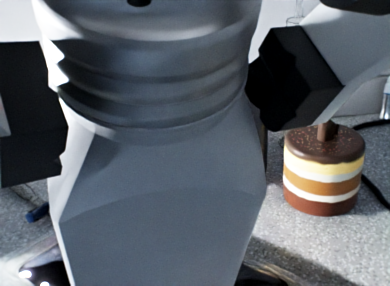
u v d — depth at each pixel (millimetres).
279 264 432
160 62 66
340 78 92
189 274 116
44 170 72
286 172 498
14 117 62
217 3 71
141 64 66
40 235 489
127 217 89
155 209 89
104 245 96
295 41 95
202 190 88
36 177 73
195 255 108
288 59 93
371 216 484
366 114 690
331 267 425
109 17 65
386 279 408
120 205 86
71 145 85
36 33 594
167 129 77
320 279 413
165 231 97
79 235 91
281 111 97
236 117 91
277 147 620
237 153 90
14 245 478
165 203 88
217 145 87
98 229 90
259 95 103
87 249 95
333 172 458
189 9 69
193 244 104
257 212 100
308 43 96
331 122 468
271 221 487
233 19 69
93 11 66
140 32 64
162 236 98
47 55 82
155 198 86
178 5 69
